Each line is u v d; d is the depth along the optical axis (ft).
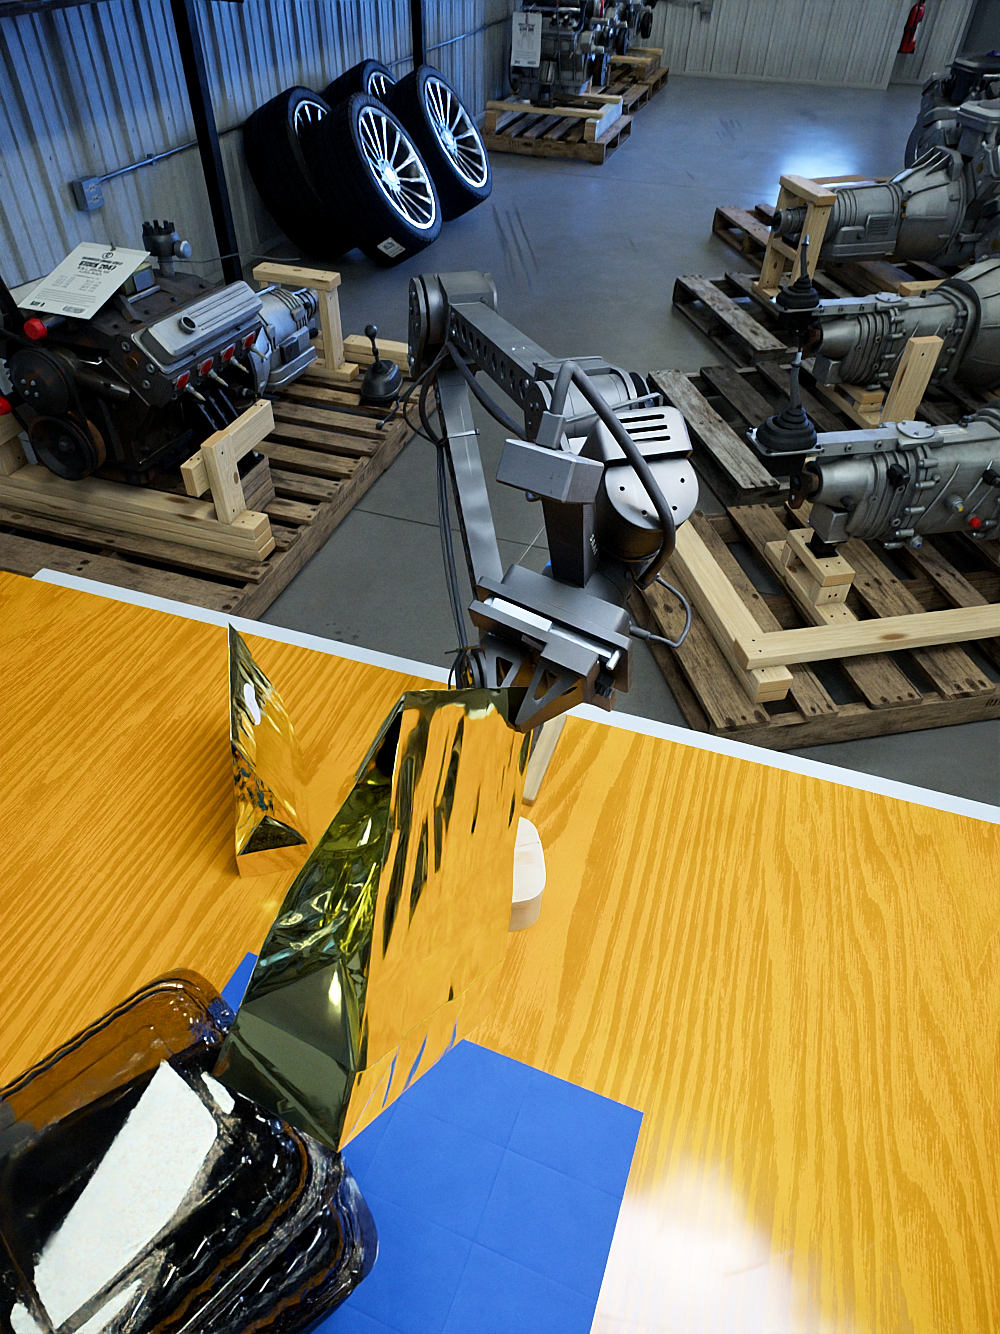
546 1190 2.420
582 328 13.632
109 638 4.079
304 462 9.560
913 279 14.216
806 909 3.089
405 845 1.364
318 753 3.580
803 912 3.080
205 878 3.131
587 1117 2.561
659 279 15.308
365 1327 2.192
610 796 3.445
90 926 2.984
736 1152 2.503
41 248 11.253
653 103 26.403
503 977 2.875
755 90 28.137
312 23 15.795
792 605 8.031
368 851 1.435
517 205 18.420
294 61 15.561
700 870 3.199
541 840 3.282
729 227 17.284
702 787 3.489
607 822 3.351
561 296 14.621
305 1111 1.366
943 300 9.997
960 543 9.435
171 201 13.313
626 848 3.264
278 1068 1.387
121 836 3.258
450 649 7.995
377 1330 2.188
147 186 12.794
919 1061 2.707
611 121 22.028
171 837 3.259
